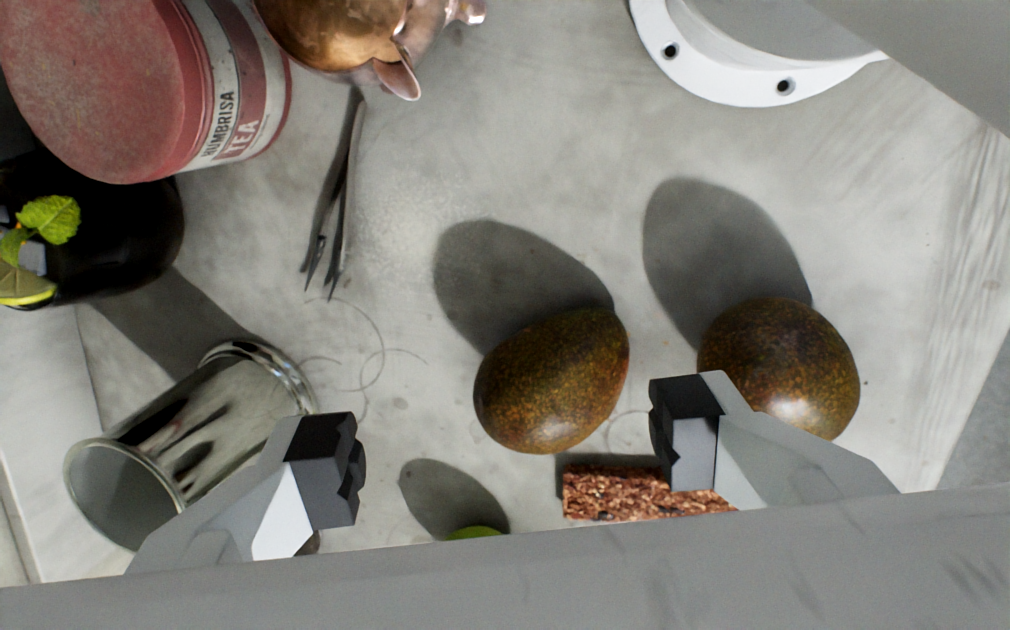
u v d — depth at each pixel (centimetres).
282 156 37.1
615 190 32.5
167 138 28.8
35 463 46.0
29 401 44.7
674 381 11.9
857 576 6.6
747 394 27.0
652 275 33.8
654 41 28.4
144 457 32.6
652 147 31.2
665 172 31.5
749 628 6.2
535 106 32.0
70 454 34.1
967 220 28.7
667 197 32.0
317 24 30.7
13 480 44.6
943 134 27.7
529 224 34.6
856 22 5.3
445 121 33.6
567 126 32.0
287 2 29.5
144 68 27.7
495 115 32.7
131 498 38.6
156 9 26.5
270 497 10.6
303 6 30.2
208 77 28.9
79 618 7.1
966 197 28.3
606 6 29.3
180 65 27.2
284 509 10.9
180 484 33.7
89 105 29.3
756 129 29.6
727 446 10.9
